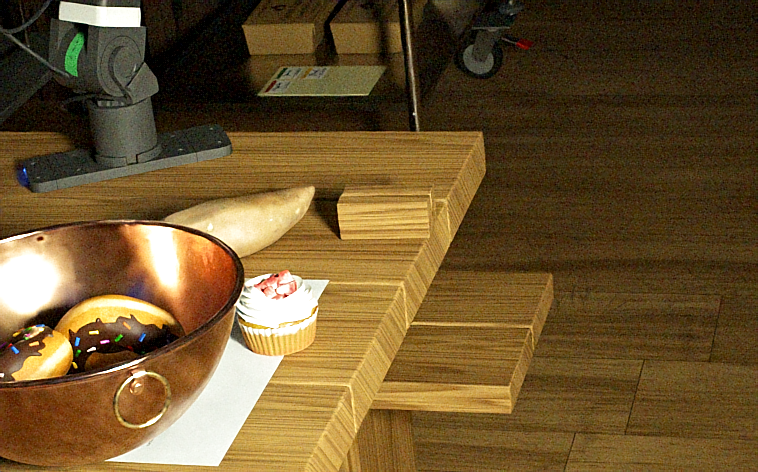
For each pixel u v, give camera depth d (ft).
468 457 9.253
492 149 12.746
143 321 4.577
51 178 6.155
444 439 9.427
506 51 14.473
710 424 9.313
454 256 11.307
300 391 4.800
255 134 6.435
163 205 5.960
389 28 12.086
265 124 13.572
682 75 13.653
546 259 11.151
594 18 14.969
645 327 10.278
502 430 9.451
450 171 5.985
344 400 4.756
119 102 6.139
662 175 12.087
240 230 5.448
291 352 4.978
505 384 6.758
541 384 9.828
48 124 13.998
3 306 4.862
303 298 4.969
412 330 7.198
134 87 6.053
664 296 10.583
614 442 9.248
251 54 12.397
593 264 11.031
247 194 5.975
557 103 13.393
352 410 4.826
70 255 4.912
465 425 9.529
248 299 4.953
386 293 5.253
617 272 10.908
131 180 6.172
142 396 4.267
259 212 5.496
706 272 10.800
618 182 12.054
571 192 11.985
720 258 10.943
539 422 9.487
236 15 13.195
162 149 6.291
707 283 10.676
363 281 5.337
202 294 4.781
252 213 5.479
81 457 4.378
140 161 6.199
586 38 14.564
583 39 14.550
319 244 5.586
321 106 11.380
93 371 4.156
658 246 11.164
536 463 9.144
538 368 9.983
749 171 12.013
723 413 9.395
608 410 9.527
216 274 4.729
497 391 6.764
